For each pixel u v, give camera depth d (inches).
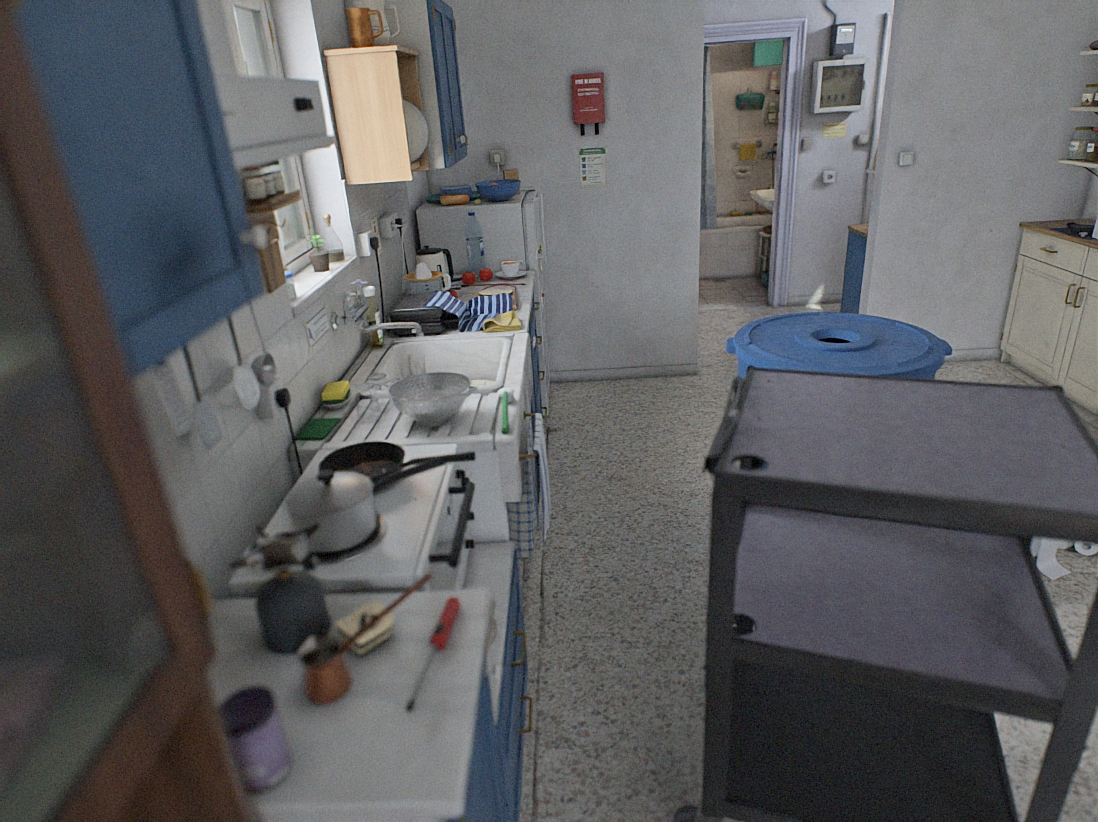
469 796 44.49
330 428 79.77
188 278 35.21
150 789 30.97
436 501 63.95
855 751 69.09
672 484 132.45
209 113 37.59
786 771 67.56
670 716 83.83
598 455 144.82
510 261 142.70
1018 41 150.59
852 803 64.18
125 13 31.17
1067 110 155.76
